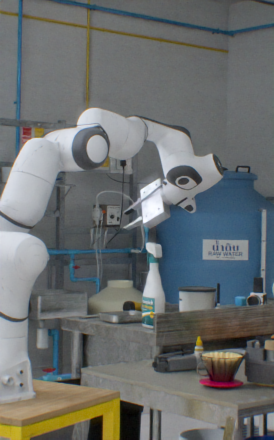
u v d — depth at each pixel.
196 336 2.933
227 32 7.273
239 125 7.282
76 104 6.420
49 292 5.751
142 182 6.823
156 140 2.629
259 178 7.120
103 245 6.596
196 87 7.163
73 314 5.516
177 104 7.037
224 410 2.174
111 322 3.054
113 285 5.858
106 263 6.109
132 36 6.736
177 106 7.037
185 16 7.075
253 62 7.173
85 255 6.494
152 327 2.909
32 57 6.177
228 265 6.033
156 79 6.895
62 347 5.887
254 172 7.159
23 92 6.135
